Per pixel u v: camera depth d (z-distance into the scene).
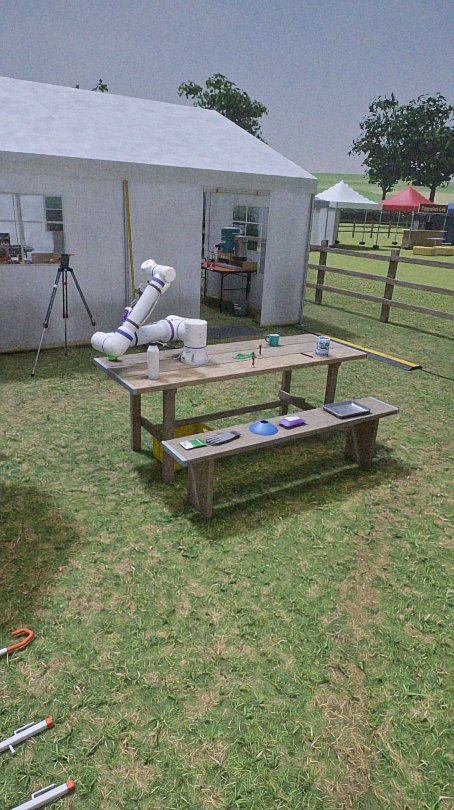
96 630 2.280
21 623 2.297
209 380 3.335
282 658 2.187
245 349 4.014
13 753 1.752
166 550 2.817
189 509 3.213
